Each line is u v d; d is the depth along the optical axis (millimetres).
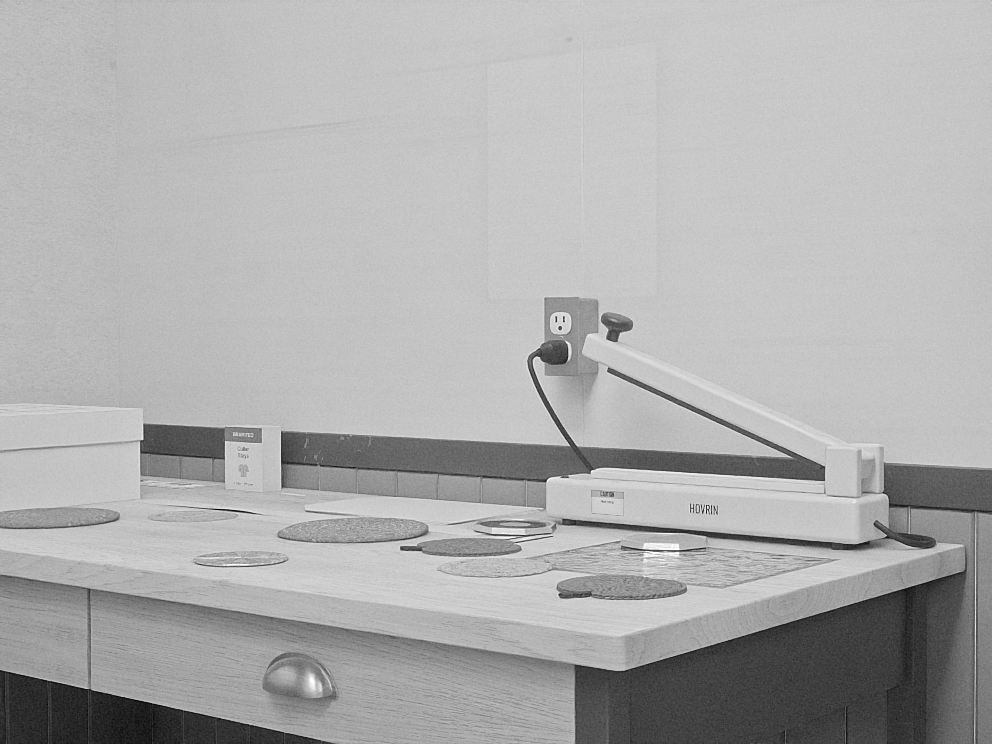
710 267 2094
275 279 2598
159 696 1759
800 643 1667
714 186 2087
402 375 2432
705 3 2089
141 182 2799
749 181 2055
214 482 2677
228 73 2655
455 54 2352
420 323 2407
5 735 2679
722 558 1779
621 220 2178
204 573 1685
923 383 1916
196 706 1722
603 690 1386
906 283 1926
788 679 1648
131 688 1789
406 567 1721
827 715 2001
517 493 2296
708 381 1993
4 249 2666
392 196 2436
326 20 2513
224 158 2666
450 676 1498
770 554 1809
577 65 2217
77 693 2787
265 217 2609
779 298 2033
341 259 2505
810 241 2004
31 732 2716
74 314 2775
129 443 2411
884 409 1948
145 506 2320
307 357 2557
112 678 1809
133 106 2808
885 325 1944
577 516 2061
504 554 1814
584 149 2213
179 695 1739
